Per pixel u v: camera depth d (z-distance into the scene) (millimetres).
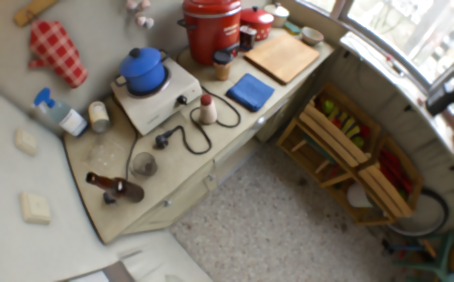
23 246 164
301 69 708
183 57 785
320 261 1008
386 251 909
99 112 566
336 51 872
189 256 1054
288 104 1020
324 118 887
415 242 770
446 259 379
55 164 467
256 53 756
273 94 666
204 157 552
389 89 702
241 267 1041
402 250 883
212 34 567
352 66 841
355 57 788
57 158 500
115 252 458
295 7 883
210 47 621
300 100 1305
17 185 241
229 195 1303
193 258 1080
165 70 625
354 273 903
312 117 1011
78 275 251
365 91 859
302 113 1016
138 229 641
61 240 283
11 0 172
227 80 703
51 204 334
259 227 1179
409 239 864
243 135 741
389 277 791
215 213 1240
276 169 1387
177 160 548
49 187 368
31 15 242
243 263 1056
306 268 995
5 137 261
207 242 1138
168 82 600
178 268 762
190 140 580
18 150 300
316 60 776
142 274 480
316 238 1102
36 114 454
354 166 907
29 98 397
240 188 1326
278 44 796
